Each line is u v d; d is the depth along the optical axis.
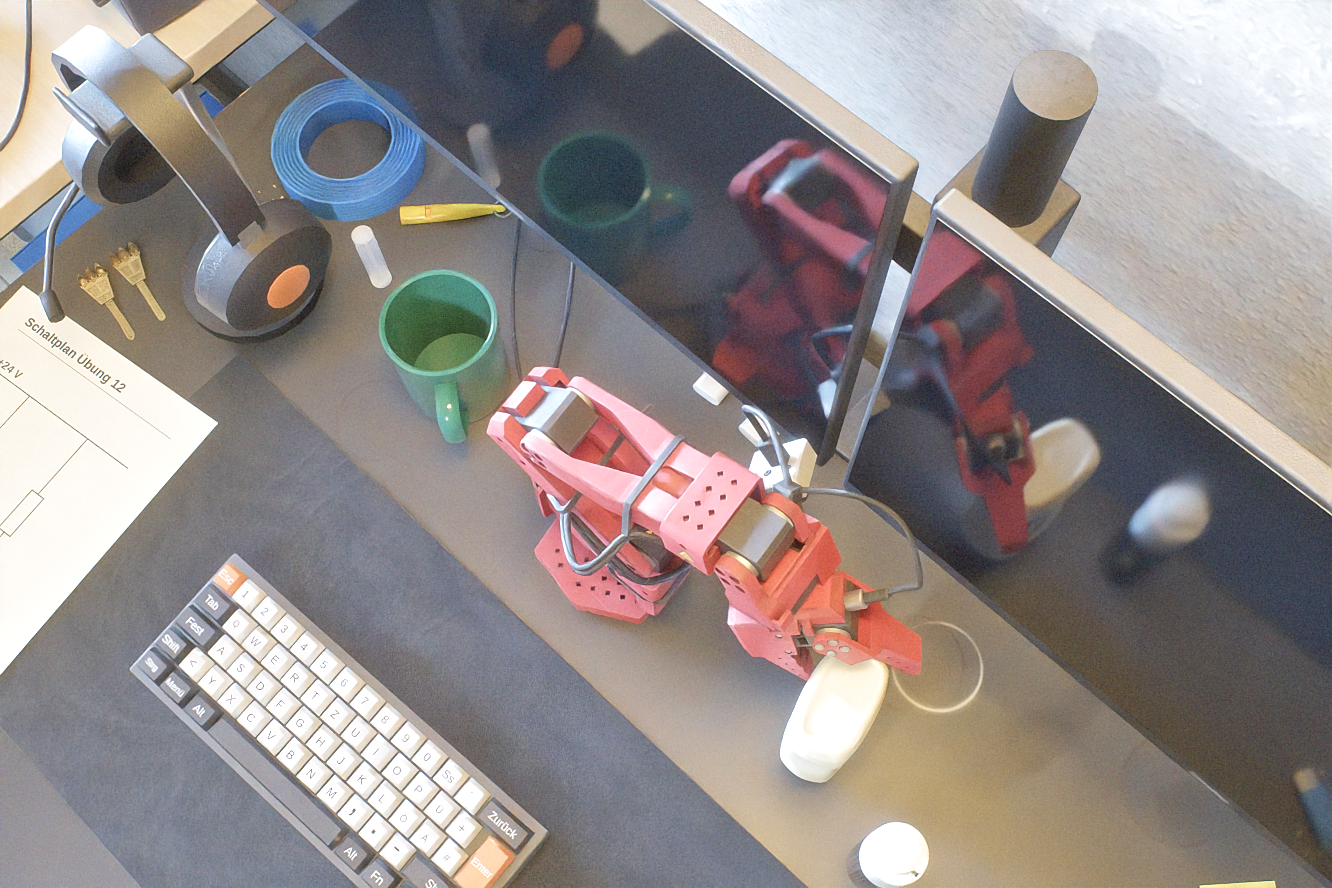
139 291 1.027
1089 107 0.568
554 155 0.749
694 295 0.752
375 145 1.073
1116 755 0.889
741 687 0.909
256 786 0.870
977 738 0.894
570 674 0.910
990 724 0.897
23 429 0.982
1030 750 0.891
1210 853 0.864
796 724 0.756
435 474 0.968
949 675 0.910
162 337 1.012
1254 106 0.588
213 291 0.862
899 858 0.737
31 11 1.040
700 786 0.885
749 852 0.866
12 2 1.058
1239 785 0.699
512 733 0.896
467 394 0.931
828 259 0.602
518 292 1.022
